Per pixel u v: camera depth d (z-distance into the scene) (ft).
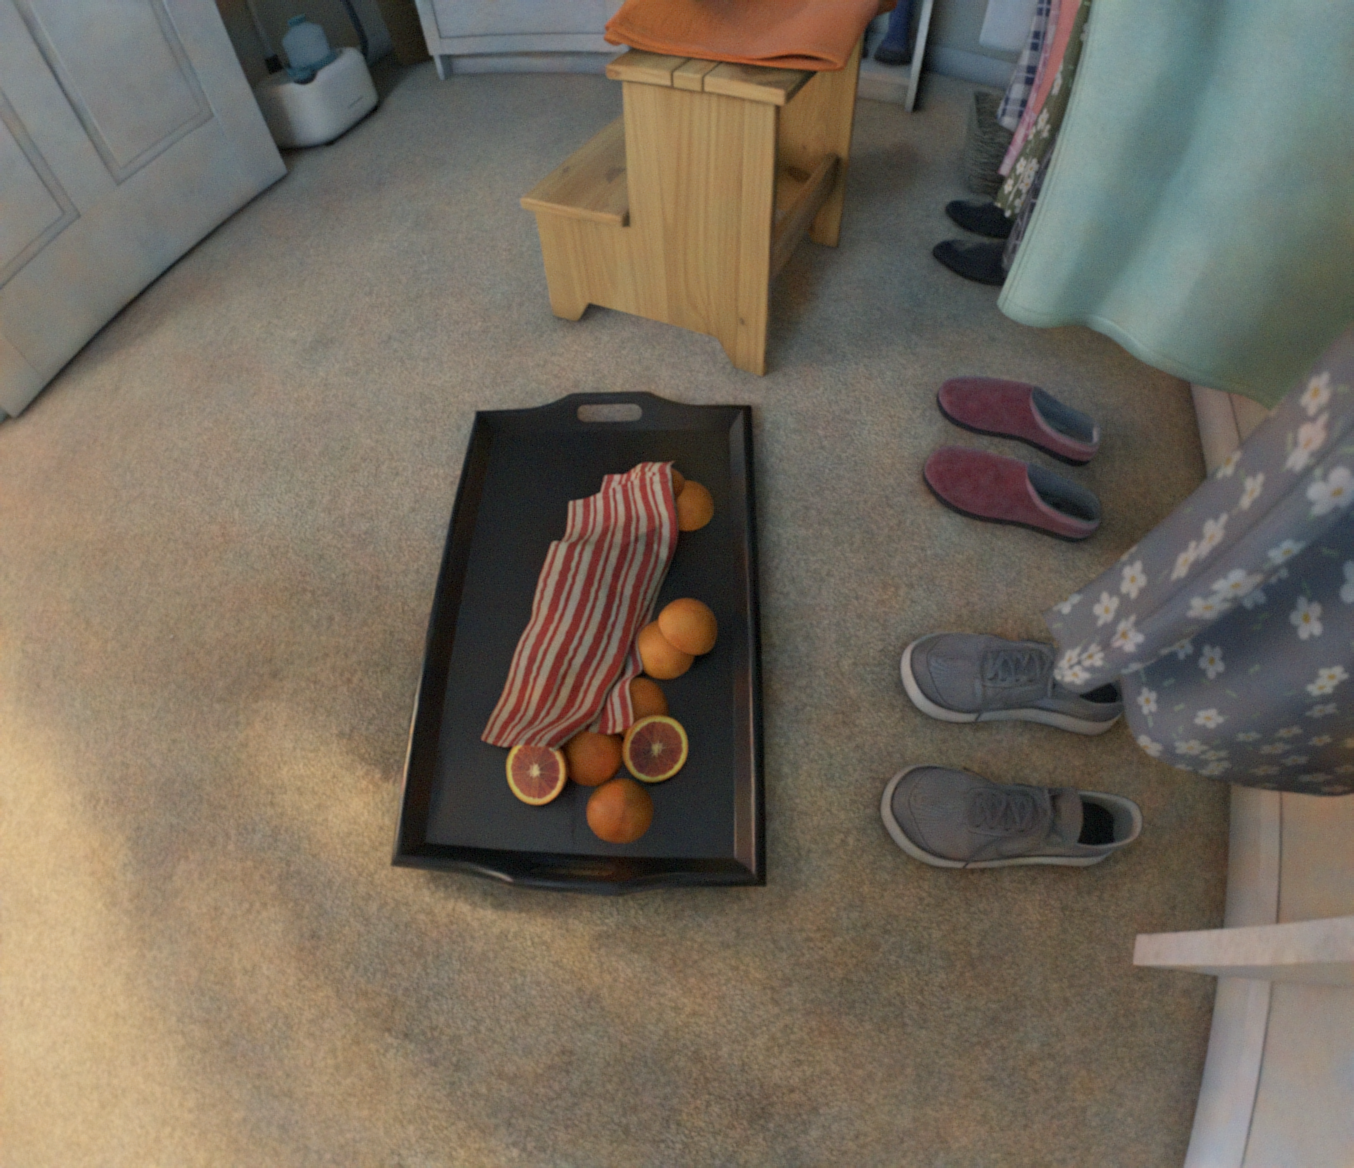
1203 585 0.595
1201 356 1.501
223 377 3.502
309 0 4.820
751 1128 1.795
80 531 3.008
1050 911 2.079
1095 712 2.206
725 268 2.803
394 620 2.703
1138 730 0.970
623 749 2.240
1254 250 1.193
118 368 3.659
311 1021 1.944
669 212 2.663
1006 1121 1.741
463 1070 1.889
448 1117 1.807
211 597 2.779
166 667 2.611
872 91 4.855
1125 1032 1.840
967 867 2.136
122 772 2.371
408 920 2.136
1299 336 1.337
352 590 2.776
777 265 3.007
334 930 2.108
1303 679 0.662
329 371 3.449
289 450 3.182
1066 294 1.515
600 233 2.916
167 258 4.105
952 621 2.634
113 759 2.397
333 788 2.364
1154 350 1.549
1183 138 1.104
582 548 2.524
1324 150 0.923
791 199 3.645
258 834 2.270
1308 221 1.068
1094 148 1.167
